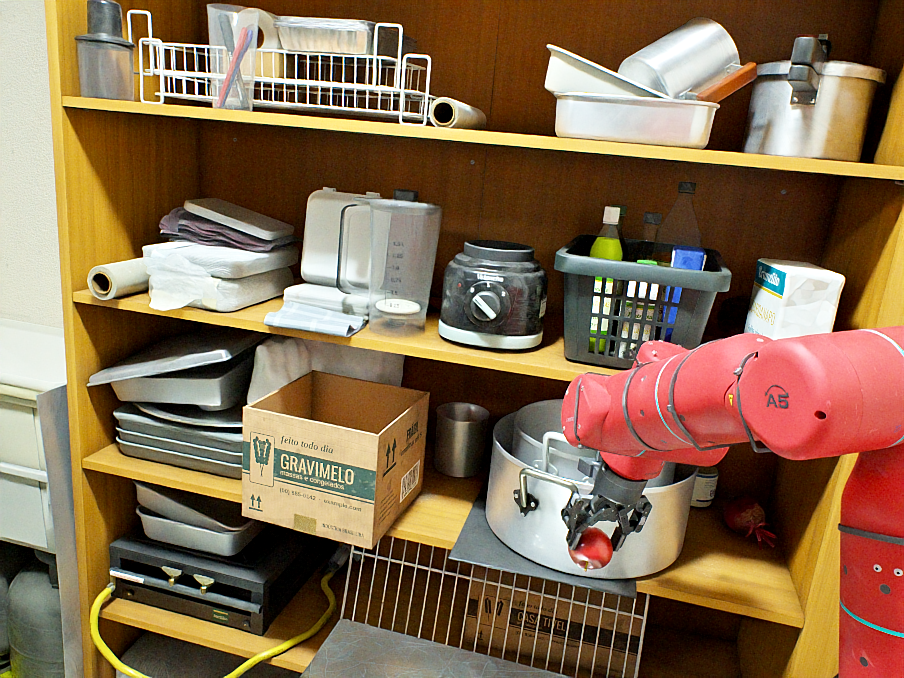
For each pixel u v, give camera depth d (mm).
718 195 1563
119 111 1519
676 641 1777
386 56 1452
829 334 584
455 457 1671
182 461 1597
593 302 1347
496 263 1321
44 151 1997
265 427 1368
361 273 1500
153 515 1782
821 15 1436
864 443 562
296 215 1830
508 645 1681
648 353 1028
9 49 1950
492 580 1663
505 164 1665
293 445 1358
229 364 1755
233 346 1500
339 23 1325
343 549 1933
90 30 1384
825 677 1277
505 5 1584
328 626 1717
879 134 1274
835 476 1222
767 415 592
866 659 600
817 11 1436
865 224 1274
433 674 1294
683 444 783
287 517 1401
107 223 1576
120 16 1404
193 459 1587
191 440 1577
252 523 1710
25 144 2008
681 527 1372
